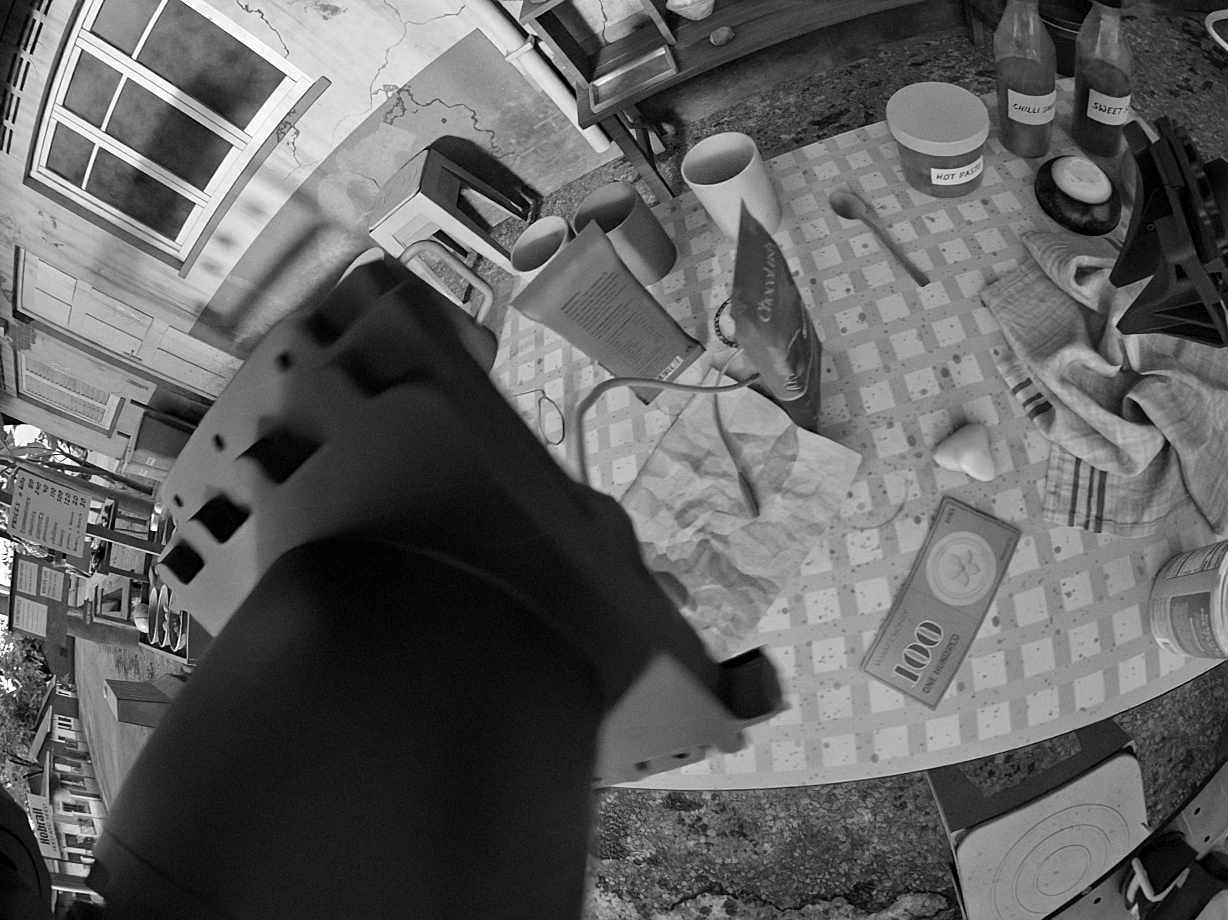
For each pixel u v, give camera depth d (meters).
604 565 0.062
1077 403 0.264
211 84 1.156
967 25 1.084
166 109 1.153
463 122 1.565
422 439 0.050
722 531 0.408
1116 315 0.243
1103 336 0.267
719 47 1.033
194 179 1.513
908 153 0.386
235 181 1.560
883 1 0.821
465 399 0.053
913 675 0.297
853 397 0.387
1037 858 0.333
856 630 0.332
